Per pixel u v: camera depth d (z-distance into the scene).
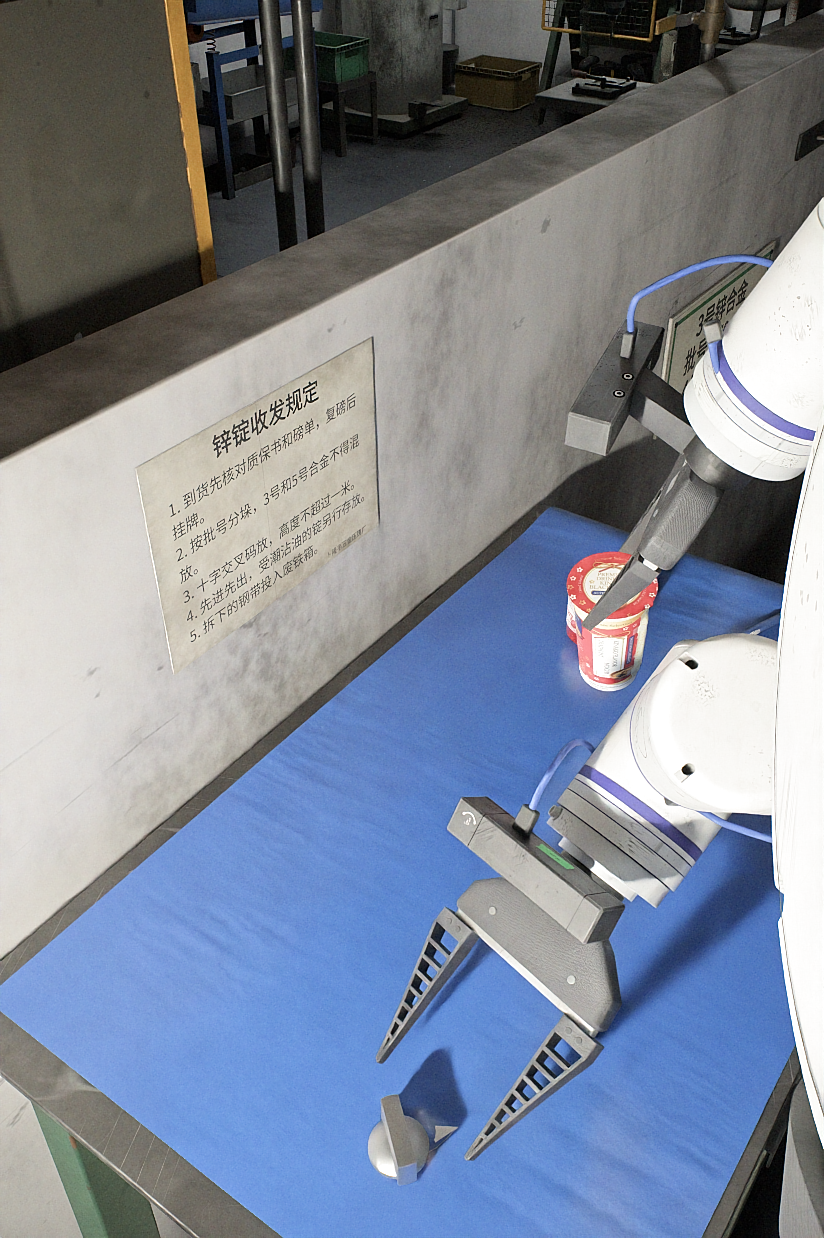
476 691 1.147
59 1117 0.794
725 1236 1.321
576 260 1.354
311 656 1.173
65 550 0.840
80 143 0.946
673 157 1.477
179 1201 0.747
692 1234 0.728
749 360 0.662
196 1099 0.802
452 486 1.296
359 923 0.920
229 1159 0.768
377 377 1.095
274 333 0.949
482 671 1.172
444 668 1.177
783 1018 0.849
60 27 0.896
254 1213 0.740
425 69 5.804
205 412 0.912
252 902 0.938
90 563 0.866
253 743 1.141
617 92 2.351
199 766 1.077
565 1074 0.729
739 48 1.799
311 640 1.163
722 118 1.563
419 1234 0.728
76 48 0.913
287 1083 0.810
